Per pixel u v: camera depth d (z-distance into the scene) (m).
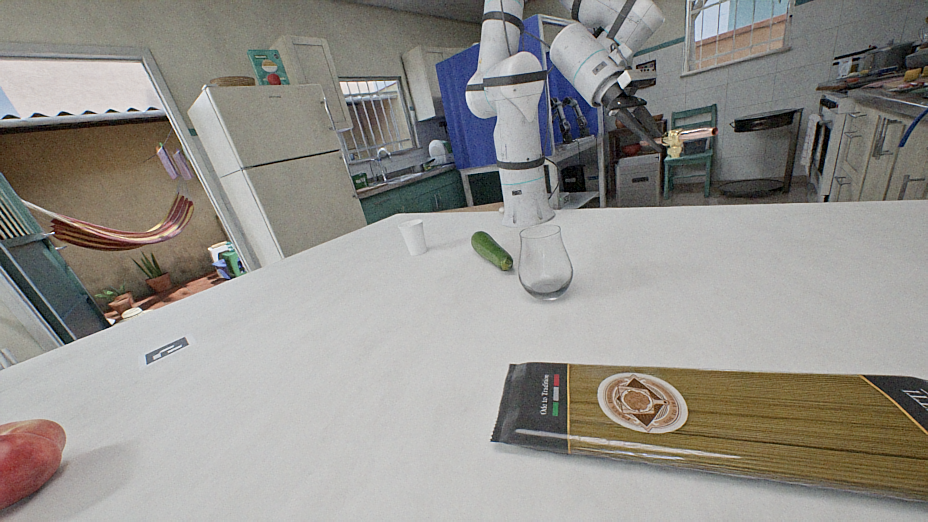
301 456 0.324
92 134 4.250
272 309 0.720
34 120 3.088
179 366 0.563
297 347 0.534
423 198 3.213
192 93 2.267
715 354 0.330
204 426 0.400
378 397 0.379
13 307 1.770
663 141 0.652
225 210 2.454
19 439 0.343
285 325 0.626
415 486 0.269
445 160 3.696
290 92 2.095
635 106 0.721
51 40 1.803
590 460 0.258
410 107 3.714
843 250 0.452
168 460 0.360
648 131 3.586
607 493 0.233
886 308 0.338
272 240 2.151
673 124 3.605
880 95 1.475
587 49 0.729
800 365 0.297
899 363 0.278
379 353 0.465
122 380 0.561
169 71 2.170
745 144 3.354
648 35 0.756
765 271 0.446
